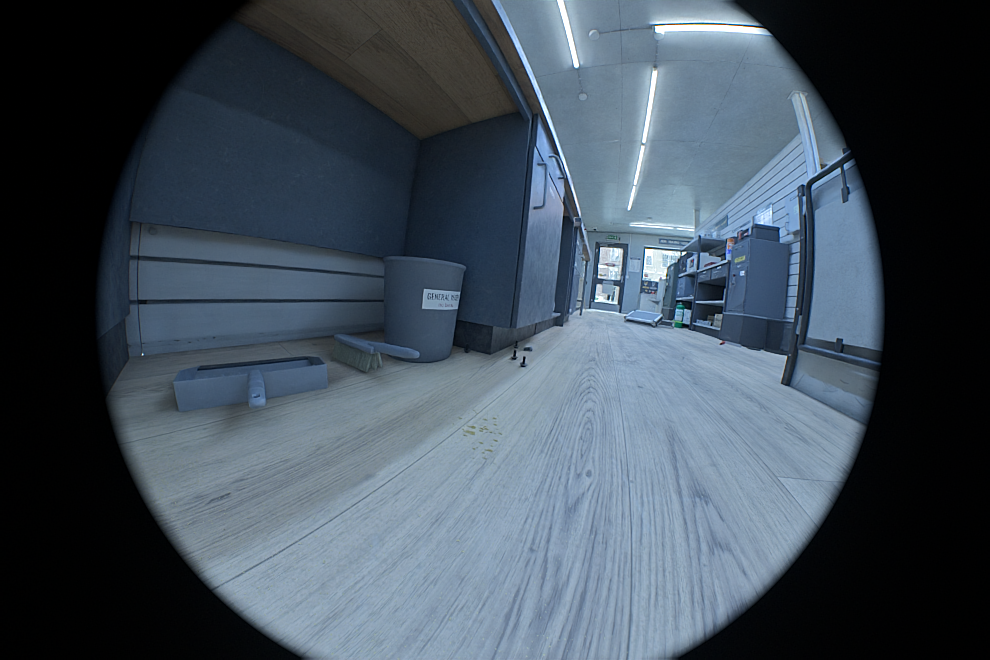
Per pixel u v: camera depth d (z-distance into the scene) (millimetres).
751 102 1189
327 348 593
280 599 70
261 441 204
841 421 254
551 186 873
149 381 203
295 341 598
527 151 660
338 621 71
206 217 335
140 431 123
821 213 391
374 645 64
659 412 408
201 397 211
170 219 267
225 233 405
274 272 538
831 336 360
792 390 487
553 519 179
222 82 263
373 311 884
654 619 78
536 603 102
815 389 408
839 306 338
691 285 3099
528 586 115
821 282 411
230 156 344
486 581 118
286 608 66
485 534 161
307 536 122
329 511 152
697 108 1558
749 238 1481
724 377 650
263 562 88
